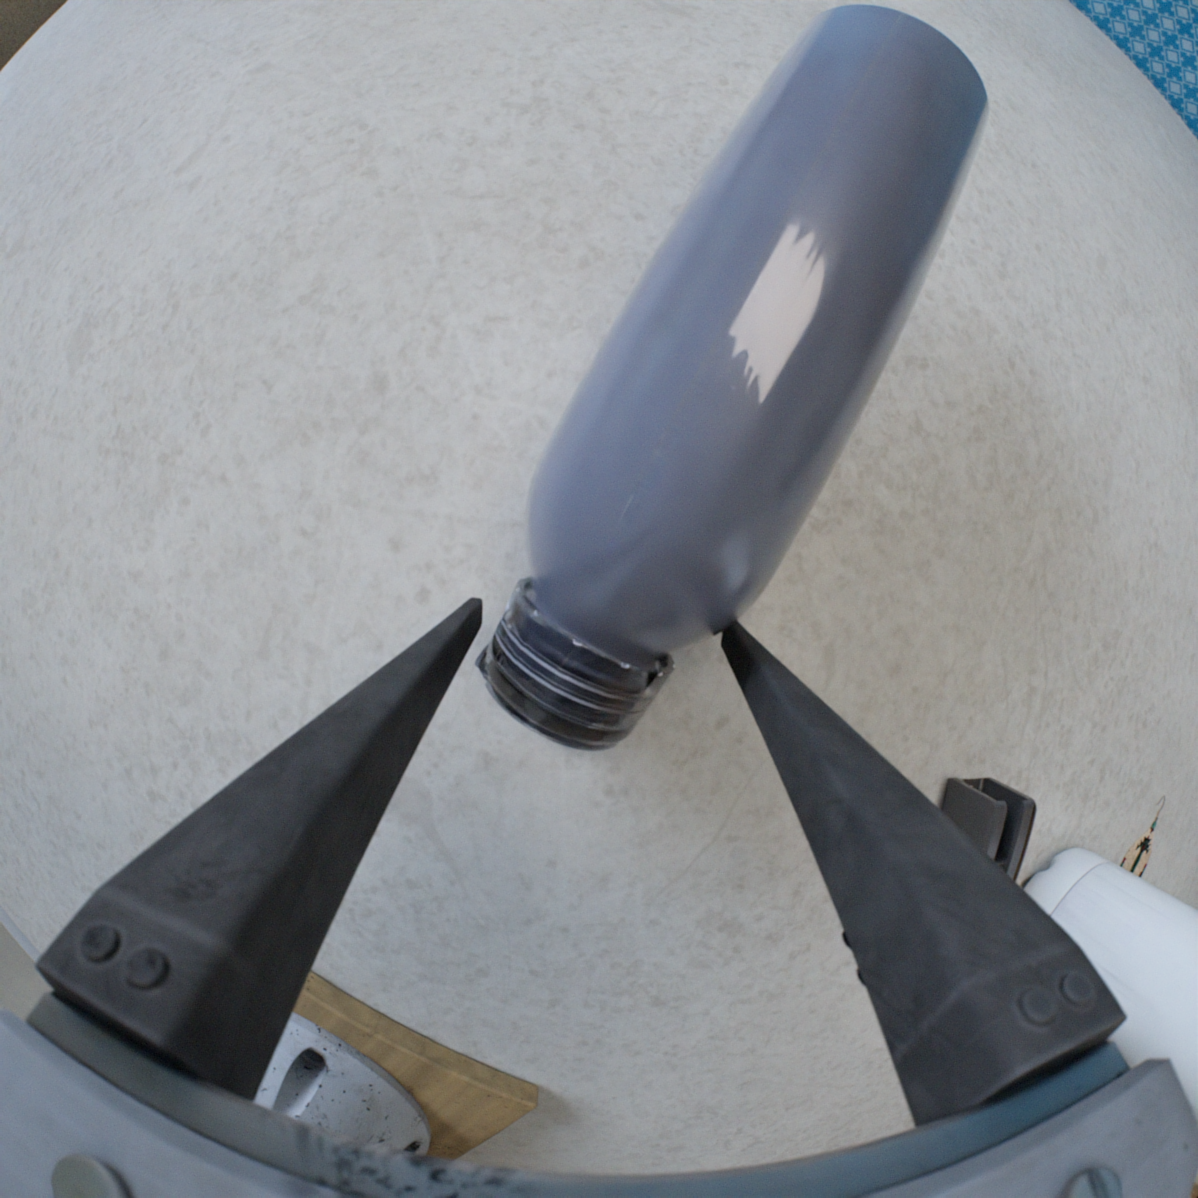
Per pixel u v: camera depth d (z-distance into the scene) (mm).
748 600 118
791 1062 184
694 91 158
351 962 171
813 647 172
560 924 173
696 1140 185
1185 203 174
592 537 107
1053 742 181
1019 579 175
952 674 175
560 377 163
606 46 155
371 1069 154
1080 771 183
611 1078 179
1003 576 175
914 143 79
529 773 169
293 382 159
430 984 172
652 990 177
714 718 171
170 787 163
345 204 155
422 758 168
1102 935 124
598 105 157
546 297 162
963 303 168
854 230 86
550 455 117
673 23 155
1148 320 174
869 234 86
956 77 72
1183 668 186
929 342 168
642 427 101
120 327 152
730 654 138
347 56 149
